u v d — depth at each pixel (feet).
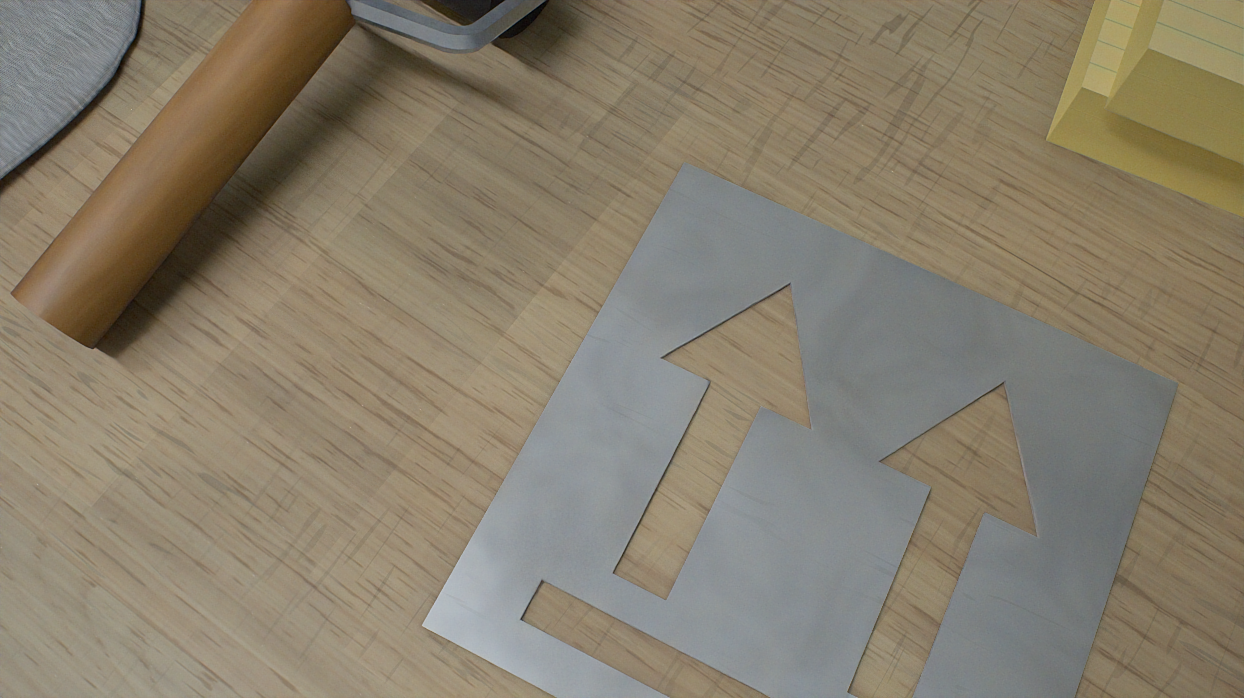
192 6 1.248
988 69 1.251
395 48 1.236
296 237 1.143
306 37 1.084
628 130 1.205
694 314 1.120
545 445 1.063
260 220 1.149
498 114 1.207
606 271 1.140
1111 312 1.141
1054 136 1.207
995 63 1.255
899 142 1.211
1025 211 1.183
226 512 1.033
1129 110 1.109
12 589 0.999
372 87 1.215
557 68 1.232
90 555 1.013
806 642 1.001
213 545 1.021
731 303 1.126
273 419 1.068
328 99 1.207
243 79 1.064
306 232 1.145
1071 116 1.172
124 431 1.059
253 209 1.153
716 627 1.004
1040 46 1.266
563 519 1.037
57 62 1.194
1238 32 1.046
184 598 1.002
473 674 0.985
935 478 1.068
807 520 1.044
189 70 1.216
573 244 1.150
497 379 1.091
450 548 1.027
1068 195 1.192
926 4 1.283
